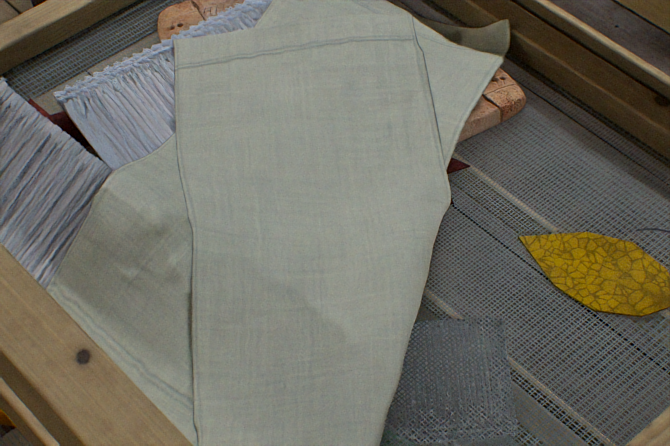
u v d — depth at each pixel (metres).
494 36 0.780
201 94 0.737
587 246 0.686
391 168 0.711
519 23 0.778
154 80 0.754
